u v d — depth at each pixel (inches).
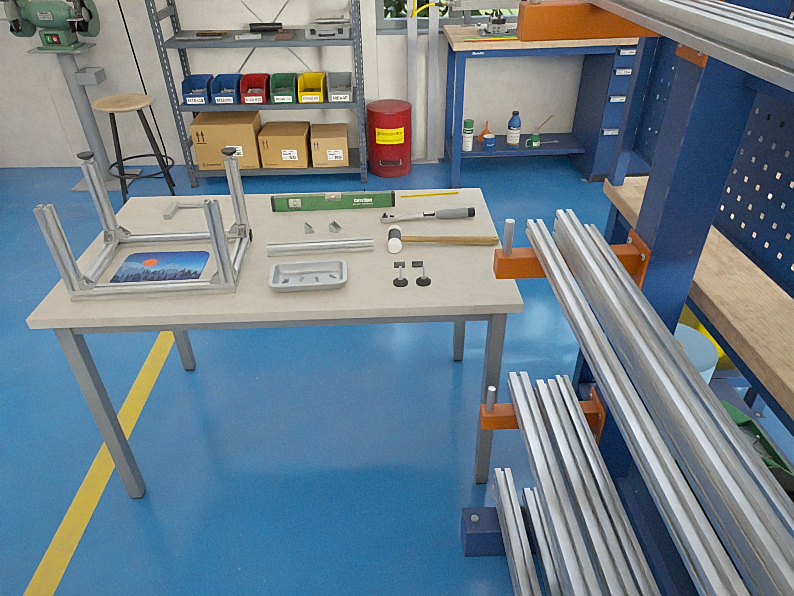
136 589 62.03
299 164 149.75
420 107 157.27
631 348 31.44
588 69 147.29
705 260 48.48
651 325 34.49
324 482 72.71
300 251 62.73
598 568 39.73
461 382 87.50
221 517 68.90
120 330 56.61
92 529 68.08
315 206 71.87
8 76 149.93
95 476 74.33
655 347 30.28
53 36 131.98
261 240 65.86
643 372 30.09
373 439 78.41
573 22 33.72
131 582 62.68
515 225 130.26
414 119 157.52
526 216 133.92
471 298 55.39
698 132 36.97
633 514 53.35
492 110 158.43
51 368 92.01
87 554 65.51
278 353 93.97
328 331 98.64
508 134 149.40
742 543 22.34
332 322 56.92
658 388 28.95
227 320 54.49
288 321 56.67
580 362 75.65
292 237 66.35
